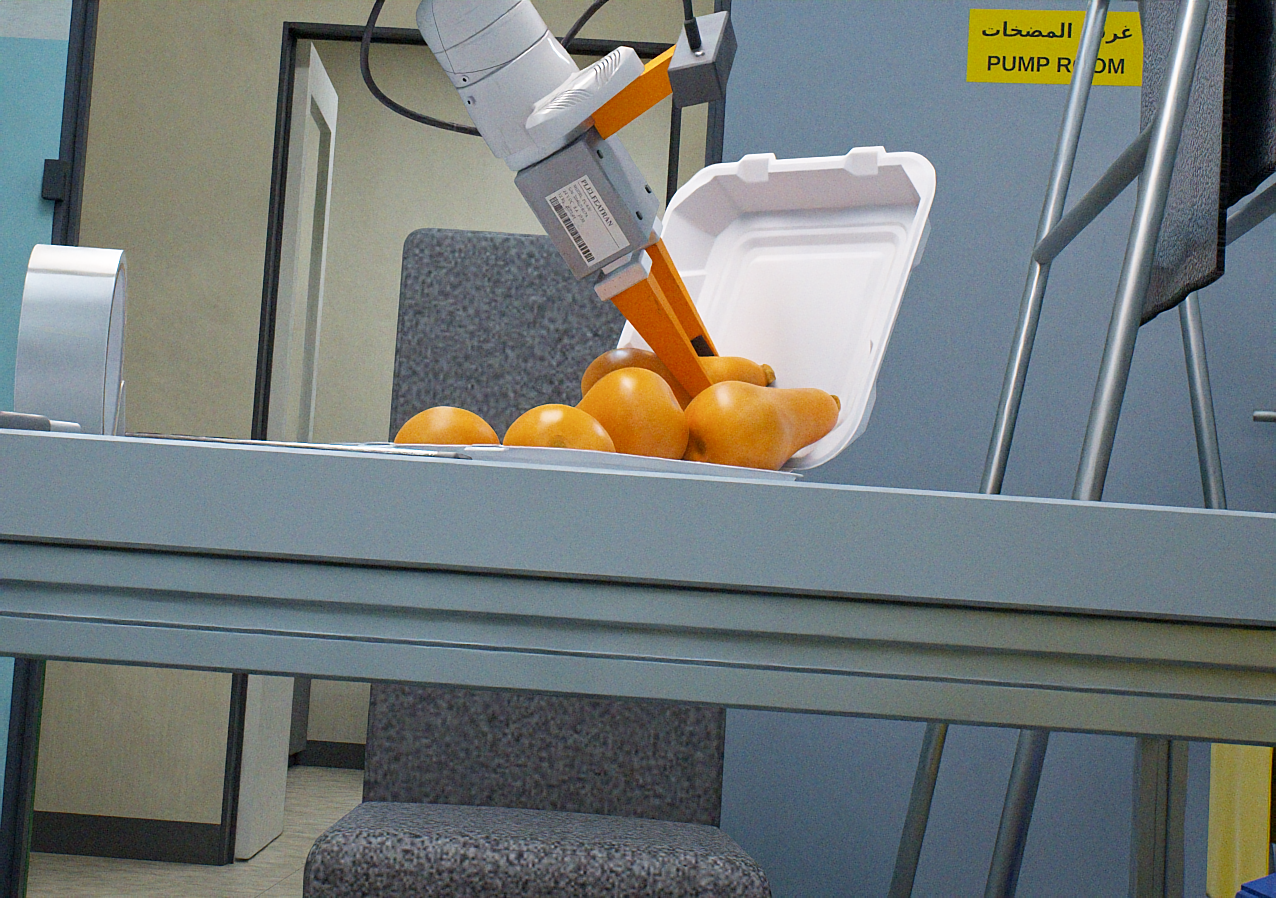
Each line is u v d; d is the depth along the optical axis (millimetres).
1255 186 3180
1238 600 1028
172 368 8515
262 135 8587
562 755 3551
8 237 5236
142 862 8272
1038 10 5032
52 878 7679
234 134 8592
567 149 2128
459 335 3671
